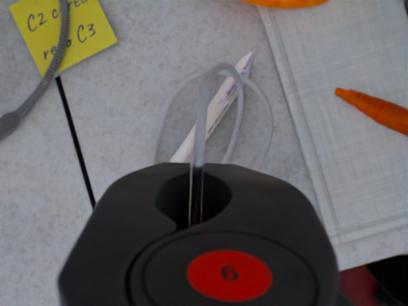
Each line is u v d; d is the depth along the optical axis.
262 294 0.084
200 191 0.184
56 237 0.382
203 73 0.338
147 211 0.116
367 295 1.096
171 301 0.081
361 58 0.368
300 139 0.369
